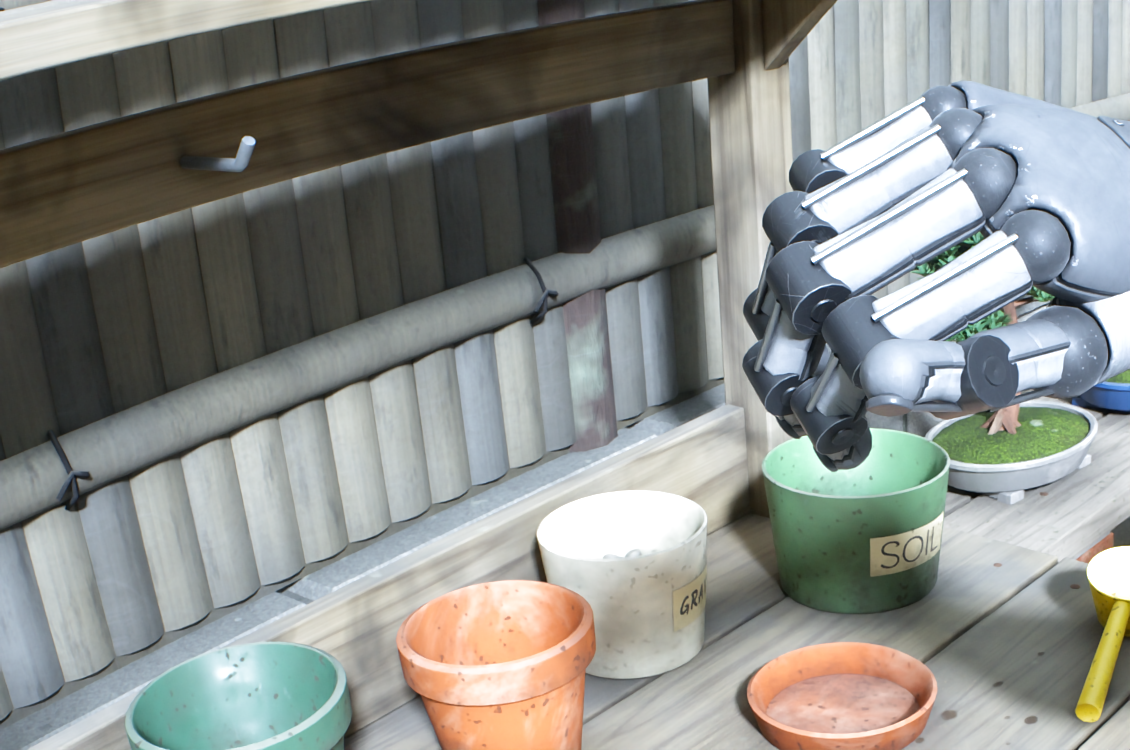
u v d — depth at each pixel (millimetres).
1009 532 1281
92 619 995
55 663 982
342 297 1102
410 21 1074
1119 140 374
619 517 1051
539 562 1049
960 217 353
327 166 803
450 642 907
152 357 982
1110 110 1985
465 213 1175
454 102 863
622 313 1361
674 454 1136
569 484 1062
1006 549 1163
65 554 962
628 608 971
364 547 1198
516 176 1217
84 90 873
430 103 849
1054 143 358
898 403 325
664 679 1001
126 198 705
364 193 1090
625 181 1316
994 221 353
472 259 1196
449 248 1179
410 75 830
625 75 971
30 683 964
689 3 1003
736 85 1064
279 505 1107
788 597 1100
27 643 953
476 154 1176
